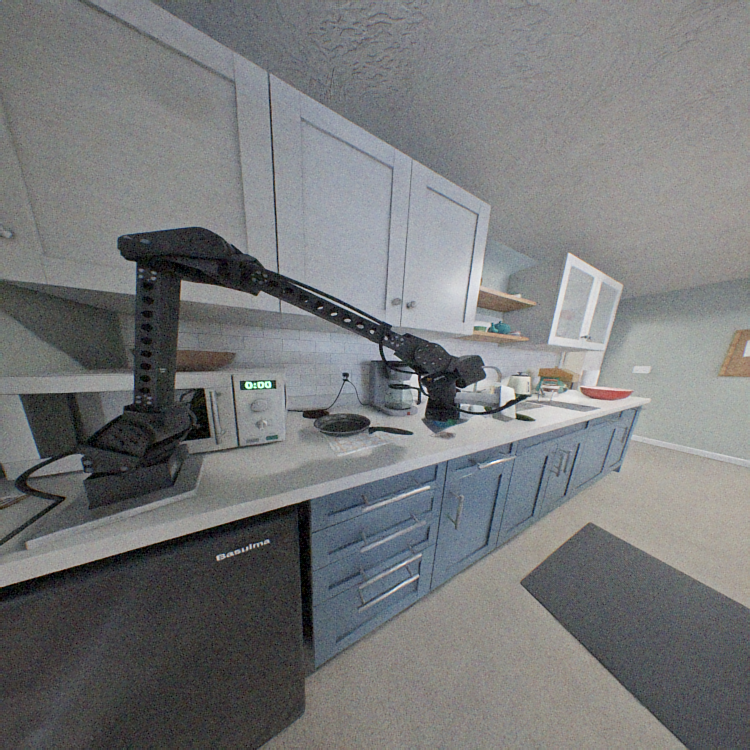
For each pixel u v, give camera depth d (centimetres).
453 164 77.3
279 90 44.1
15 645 21.8
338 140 51.5
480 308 131.2
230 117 42.1
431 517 57.6
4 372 37.3
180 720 32.1
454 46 48.4
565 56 49.6
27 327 40.9
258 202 46.4
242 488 34.0
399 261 65.2
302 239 51.8
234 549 30.4
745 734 44.9
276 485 35.0
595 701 49.2
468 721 46.0
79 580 23.4
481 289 99.6
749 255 134.4
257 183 45.6
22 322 40.1
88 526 25.1
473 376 33.1
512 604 68.6
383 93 57.2
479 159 75.1
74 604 23.4
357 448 49.8
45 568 22.4
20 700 23.0
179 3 43.4
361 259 60.3
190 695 32.0
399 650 57.1
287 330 82.1
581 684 51.8
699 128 63.9
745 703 49.1
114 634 25.7
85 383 34.7
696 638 60.7
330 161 51.7
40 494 26.1
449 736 44.1
